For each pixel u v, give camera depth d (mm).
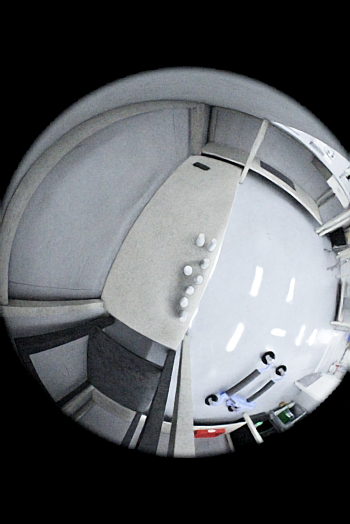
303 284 670
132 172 406
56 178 97
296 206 878
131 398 295
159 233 584
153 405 144
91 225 347
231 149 858
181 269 542
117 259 555
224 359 571
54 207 145
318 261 716
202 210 615
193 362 573
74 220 252
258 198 858
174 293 518
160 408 138
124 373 360
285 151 503
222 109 344
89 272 420
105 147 185
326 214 700
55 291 221
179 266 545
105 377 331
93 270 446
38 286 134
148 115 183
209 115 495
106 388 296
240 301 665
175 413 87
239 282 692
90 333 377
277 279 690
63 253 245
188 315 495
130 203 529
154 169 541
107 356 382
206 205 623
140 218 608
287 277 690
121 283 527
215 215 607
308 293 647
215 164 740
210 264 547
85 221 307
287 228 792
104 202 359
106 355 383
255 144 421
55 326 197
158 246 568
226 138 786
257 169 761
